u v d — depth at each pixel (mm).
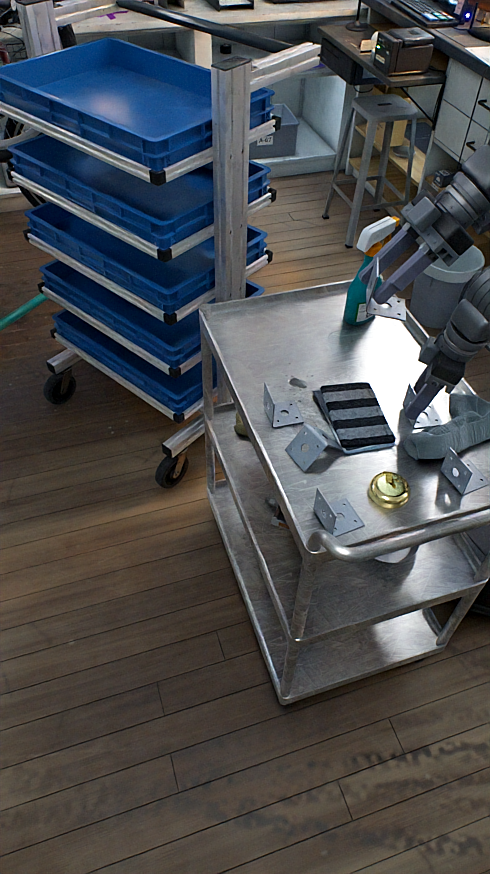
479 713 1564
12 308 2646
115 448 2129
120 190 1617
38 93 1399
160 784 1438
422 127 3374
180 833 1373
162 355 1696
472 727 1541
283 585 1272
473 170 830
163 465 1931
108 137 1325
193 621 1711
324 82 3489
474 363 2481
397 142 3192
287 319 1355
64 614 1715
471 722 1549
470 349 963
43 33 1565
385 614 1214
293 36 3532
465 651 1673
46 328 2561
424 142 3241
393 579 1288
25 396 2288
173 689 1585
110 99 1554
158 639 1673
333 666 1483
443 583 1285
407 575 1295
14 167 1650
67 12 1585
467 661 1654
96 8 1646
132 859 1339
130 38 3283
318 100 3610
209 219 1504
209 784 1440
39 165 1564
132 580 1791
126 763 1466
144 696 1571
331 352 1284
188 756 1479
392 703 1575
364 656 1502
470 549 1316
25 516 1931
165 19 1604
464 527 896
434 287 2481
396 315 931
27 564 1817
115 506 1965
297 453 1078
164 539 1887
